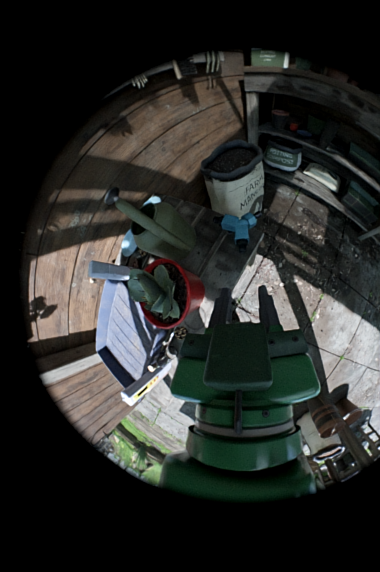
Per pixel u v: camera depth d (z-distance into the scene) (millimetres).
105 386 354
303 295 817
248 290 845
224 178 383
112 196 163
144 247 187
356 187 612
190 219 318
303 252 848
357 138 343
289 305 817
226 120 343
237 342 54
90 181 118
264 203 906
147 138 178
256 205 671
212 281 294
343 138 422
